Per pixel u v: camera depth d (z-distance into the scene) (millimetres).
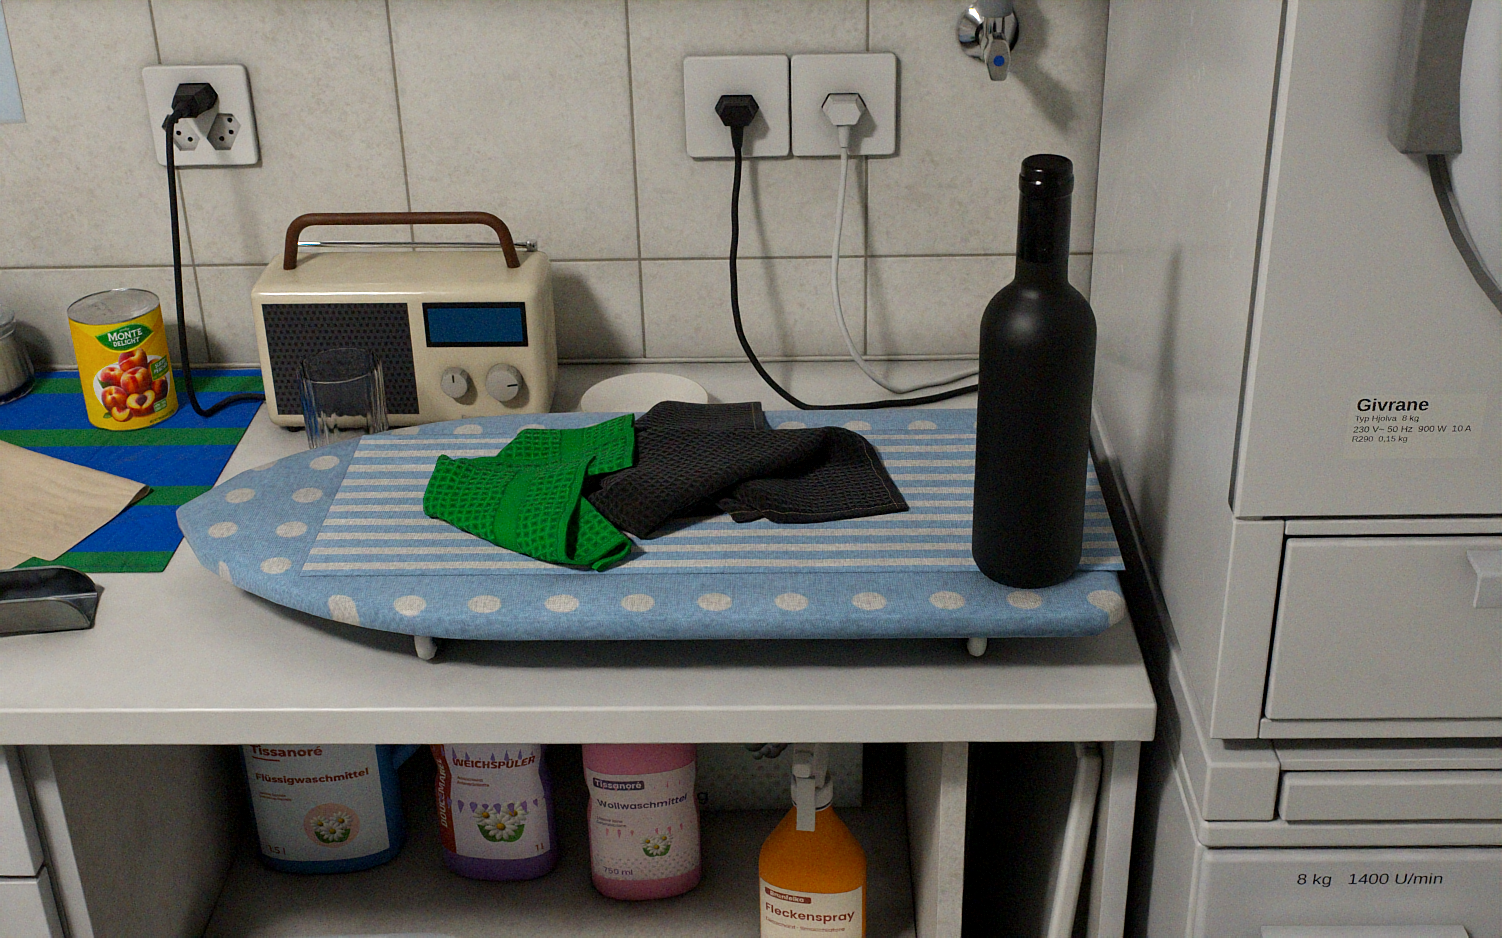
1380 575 1075
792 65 1544
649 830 1585
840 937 1504
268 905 1628
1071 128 1573
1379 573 1074
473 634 1195
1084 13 1528
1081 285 1638
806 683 1219
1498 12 885
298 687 1228
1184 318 1198
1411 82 915
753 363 1573
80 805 1330
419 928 1597
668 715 1201
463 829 1624
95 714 1212
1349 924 1192
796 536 1267
